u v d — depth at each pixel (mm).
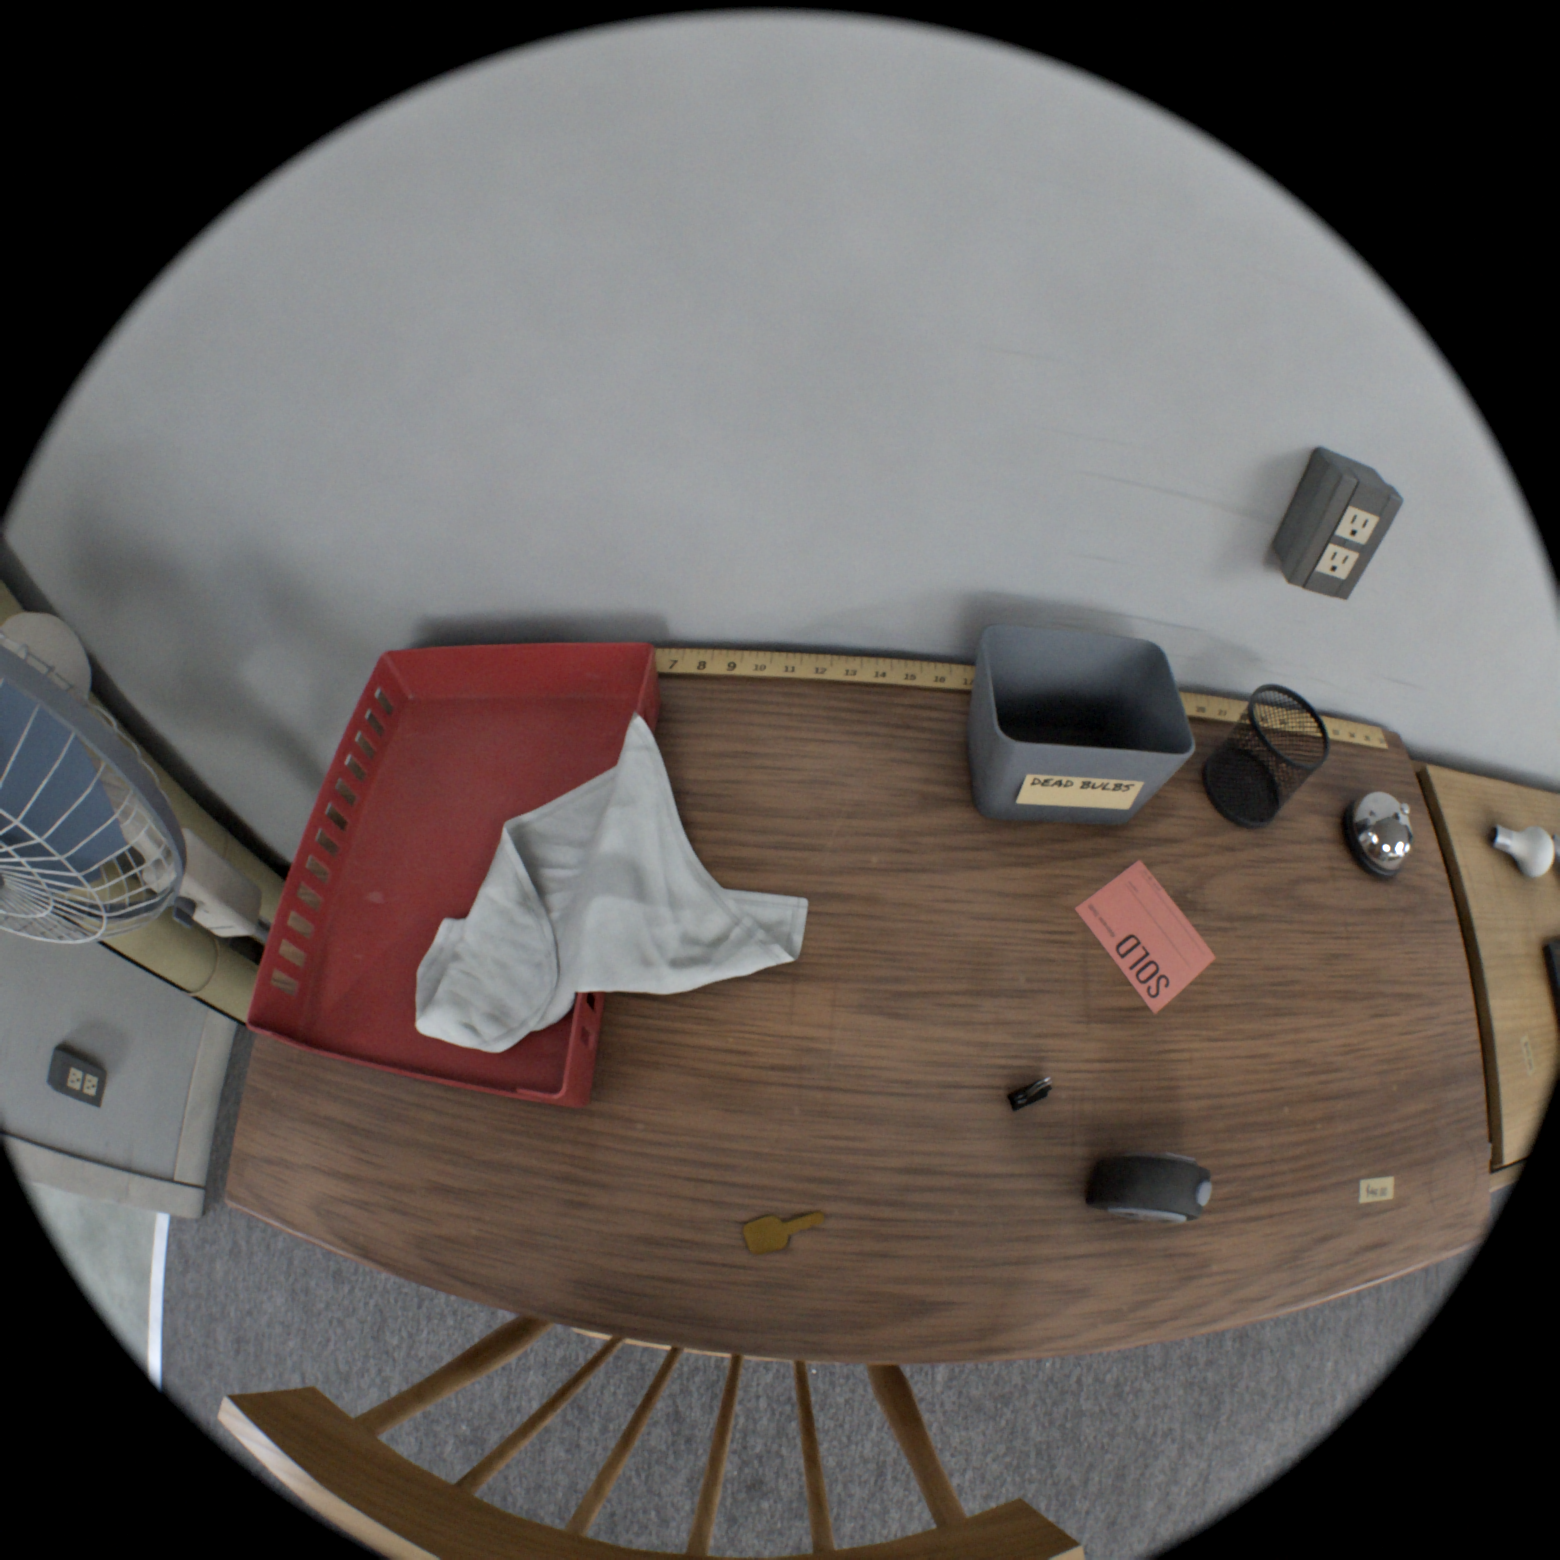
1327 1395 741
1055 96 210
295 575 594
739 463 487
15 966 642
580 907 450
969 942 496
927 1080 450
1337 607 490
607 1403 891
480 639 676
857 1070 455
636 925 468
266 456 463
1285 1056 433
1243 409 365
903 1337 365
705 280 357
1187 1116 421
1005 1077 447
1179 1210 334
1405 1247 334
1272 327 301
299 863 477
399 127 233
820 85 231
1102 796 487
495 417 453
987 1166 419
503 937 495
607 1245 401
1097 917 499
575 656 571
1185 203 248
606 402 444
